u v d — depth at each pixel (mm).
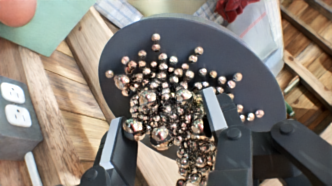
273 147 82
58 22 379
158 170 372
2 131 236
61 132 309
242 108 150
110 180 99
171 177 359
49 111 320
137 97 145
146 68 146
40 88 341
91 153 586
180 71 141
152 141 118
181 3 987
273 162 82
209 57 145
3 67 386
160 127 119
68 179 258
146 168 383
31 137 266
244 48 140
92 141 628
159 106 131
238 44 139
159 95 147
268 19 1441
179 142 127
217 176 69
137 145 141
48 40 393
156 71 154
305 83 2092
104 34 507
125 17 889
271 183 290
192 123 117
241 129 89
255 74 145
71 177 264
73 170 275
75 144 562
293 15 2235
